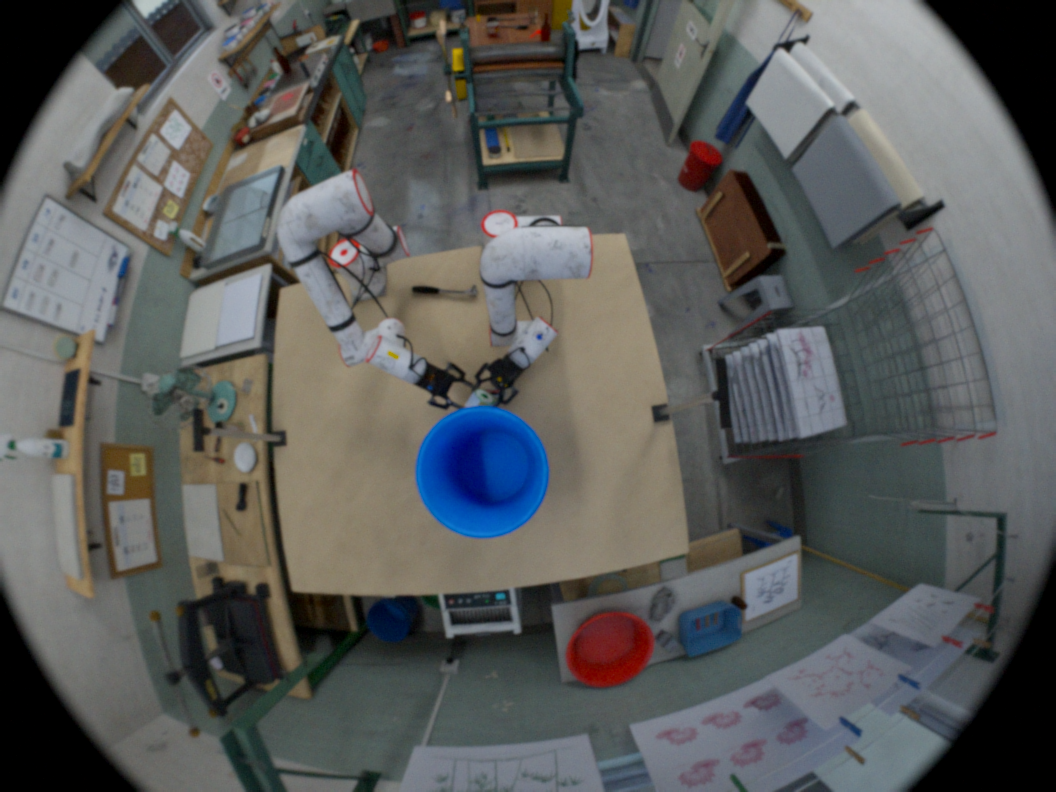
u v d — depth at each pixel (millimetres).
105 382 794
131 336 937
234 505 1125
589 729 848
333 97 1918
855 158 893
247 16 1096
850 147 893
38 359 484
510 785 527
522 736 851
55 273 521
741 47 1361
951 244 629
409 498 1047
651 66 2800
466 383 961
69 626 390
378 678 1225
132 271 916
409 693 1124
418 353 1141
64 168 429
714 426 1996
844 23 651
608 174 2381
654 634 1198
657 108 2510
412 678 1246
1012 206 357
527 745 680
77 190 511
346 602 1621
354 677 1211
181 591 971
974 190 488
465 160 2403
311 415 1096
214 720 671
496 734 869
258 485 1154
